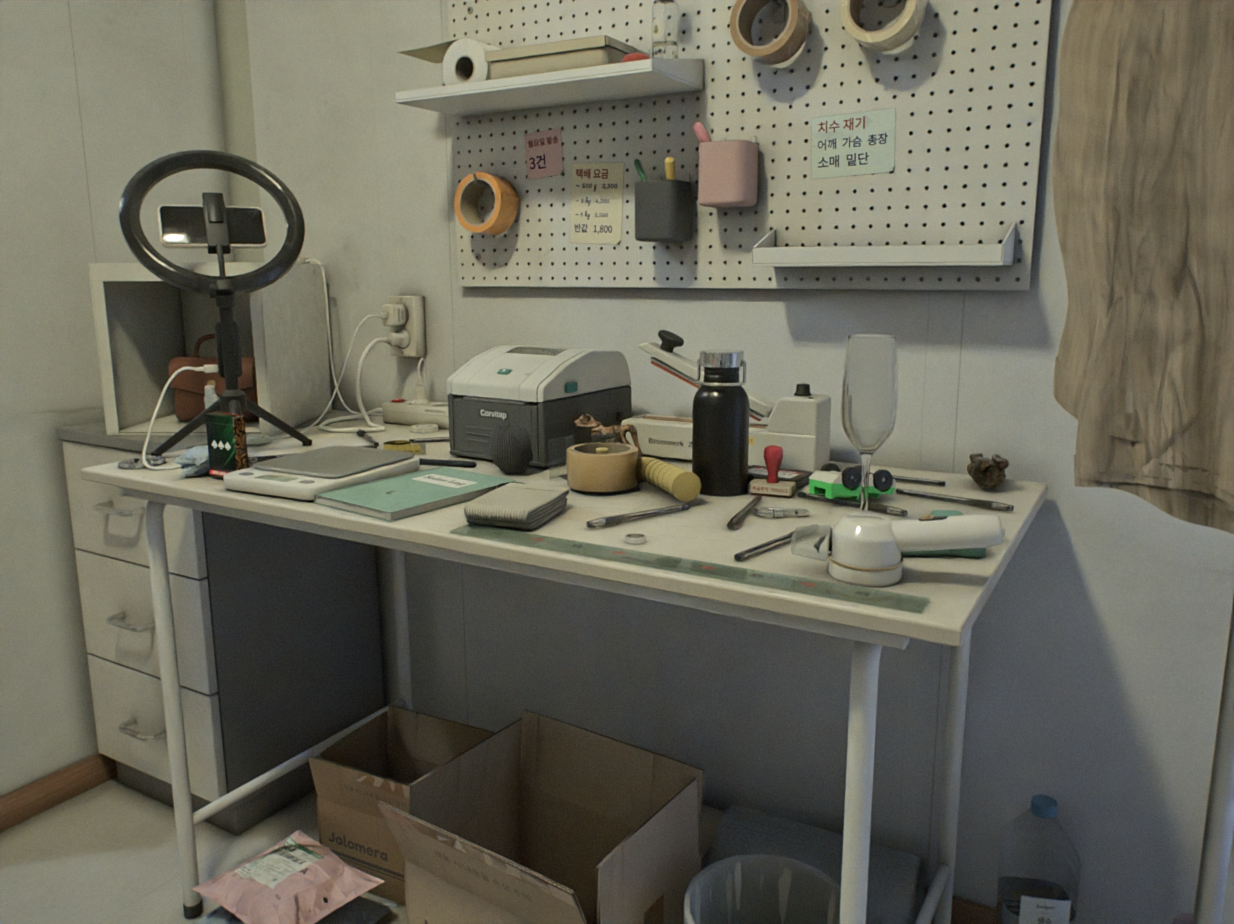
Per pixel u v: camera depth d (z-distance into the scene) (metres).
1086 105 0.843
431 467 1.371
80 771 1.848
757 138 1.388
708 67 1.409
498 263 1.666
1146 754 1.273
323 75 1.832
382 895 1.540
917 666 1.416
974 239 1.258
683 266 1.483
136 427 1.697
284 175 1.931
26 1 1.643
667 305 1.531
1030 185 1.213
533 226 1.615
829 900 1.198
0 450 1.674
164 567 1.392
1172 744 1.254
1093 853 1.330
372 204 1.822
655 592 0.926
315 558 1.806
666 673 1.651
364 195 1.828
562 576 0.982
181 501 1.301
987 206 1.243
